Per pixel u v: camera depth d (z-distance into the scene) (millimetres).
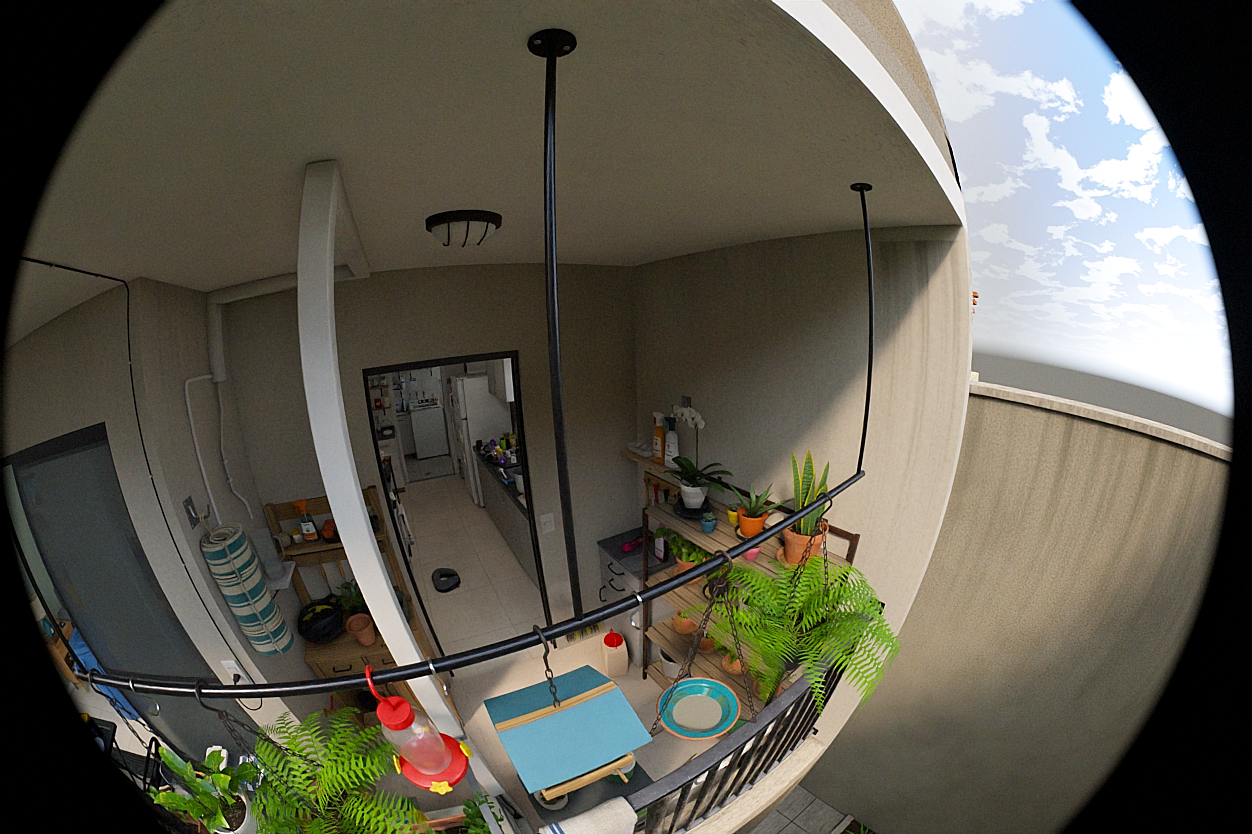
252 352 1184
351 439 1529
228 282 858
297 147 341
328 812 231
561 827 463
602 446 2274
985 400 1446
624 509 2448
